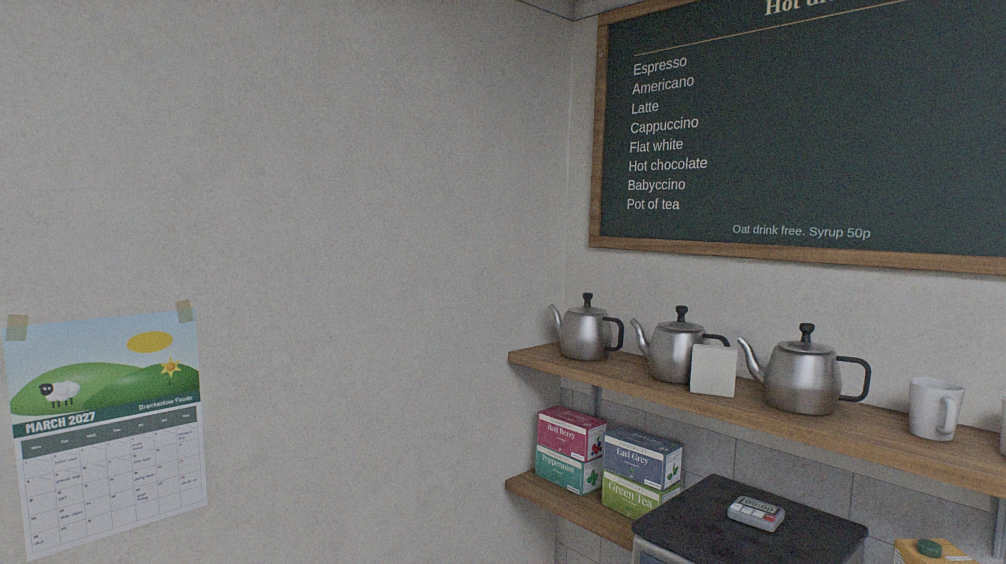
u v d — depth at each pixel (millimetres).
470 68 1131
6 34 665
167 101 784
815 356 879
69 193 721
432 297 1129
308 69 911
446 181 1121
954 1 826
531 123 1262
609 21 1223
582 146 1325
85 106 723
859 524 927
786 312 1034
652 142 1184
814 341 1005
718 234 1099
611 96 1245
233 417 890
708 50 1086
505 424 1311
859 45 913
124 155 757
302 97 910
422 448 1153
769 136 1020
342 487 1037
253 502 927
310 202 938
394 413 1097
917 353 900
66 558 761
